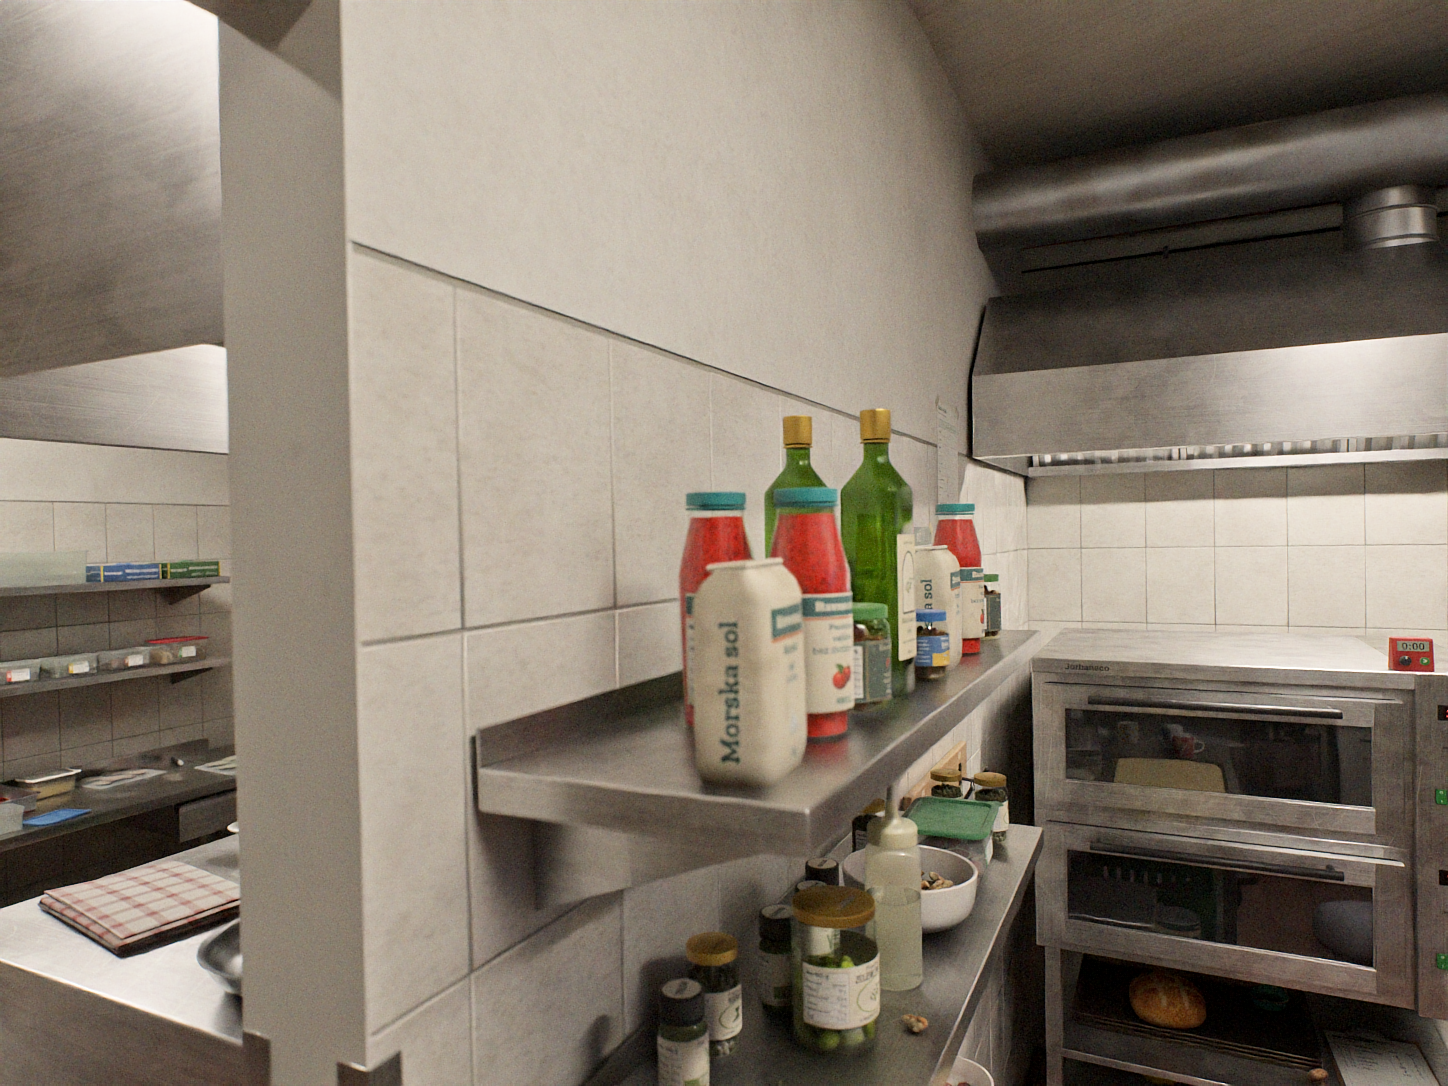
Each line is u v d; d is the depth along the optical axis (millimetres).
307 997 611
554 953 764
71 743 3772
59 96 815
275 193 607
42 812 3324
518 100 733
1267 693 2216
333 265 585
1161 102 2291
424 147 640
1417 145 1987
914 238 1856
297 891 613
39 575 3667
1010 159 2626
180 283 747
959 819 1350
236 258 626
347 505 584
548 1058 756
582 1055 799
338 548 589
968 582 1223
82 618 3815
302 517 603
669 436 947
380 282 604
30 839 3098
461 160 674
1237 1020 2541
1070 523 3167
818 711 734
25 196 842
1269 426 1991
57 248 821
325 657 596
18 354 852
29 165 838
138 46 764
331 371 588
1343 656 2335
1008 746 2825
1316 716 2094
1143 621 3072
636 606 890
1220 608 2971
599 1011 823
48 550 3703
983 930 1141
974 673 1077
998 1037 2619
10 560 3582
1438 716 2045
